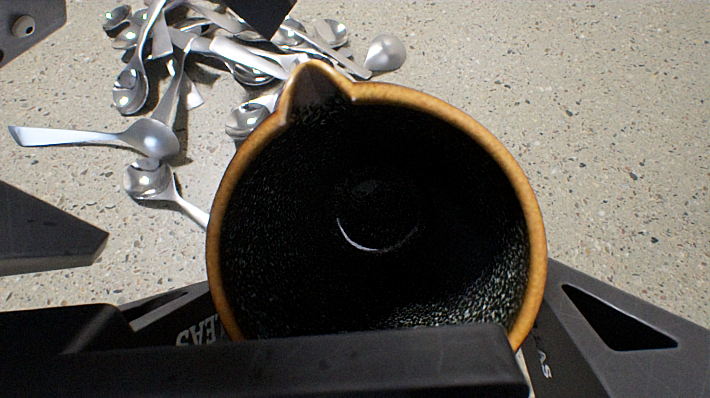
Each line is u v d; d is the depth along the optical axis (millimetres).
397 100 65
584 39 434
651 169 349
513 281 75
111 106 378
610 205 331
